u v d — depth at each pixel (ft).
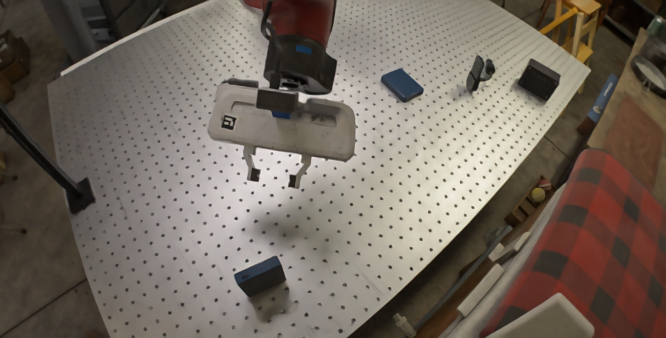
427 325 2.304
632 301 1.106
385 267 1.647
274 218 1.784
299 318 1.484
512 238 2.407
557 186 4.673
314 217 1.798
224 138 1.354
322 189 1.901
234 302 1.510
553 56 2.909
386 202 1.867
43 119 5.402
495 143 2.159
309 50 1.327
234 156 2.010
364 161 2.025
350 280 1.603
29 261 3.749
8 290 3.424
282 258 1.656
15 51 6.019
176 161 1.971
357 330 3.658
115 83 2.392
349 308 1.521
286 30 1.317
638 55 2.845
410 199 1.883
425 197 1.894
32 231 4.034
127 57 2.593
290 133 1.360
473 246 4.310
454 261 4.183
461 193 1.917
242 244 1.689
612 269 1.199
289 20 1.308
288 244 1.702
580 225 1.351
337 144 1.362
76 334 3.288
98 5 5.125
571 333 0.603
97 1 5.017
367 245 1.715
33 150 1.330
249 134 1.355
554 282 1.191
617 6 8.292
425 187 1.933
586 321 0.588
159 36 2.773
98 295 1.452
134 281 1.522
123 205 1.773
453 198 1.895
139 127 2.123
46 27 7.622
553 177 5.040
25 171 4.663
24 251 3.825
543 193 4.460
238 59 2.560
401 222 1.797
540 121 2.321
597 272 1.194
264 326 1.453
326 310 1.512
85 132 2.085
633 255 1.242
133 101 2.270
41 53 6.797
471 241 4.354
